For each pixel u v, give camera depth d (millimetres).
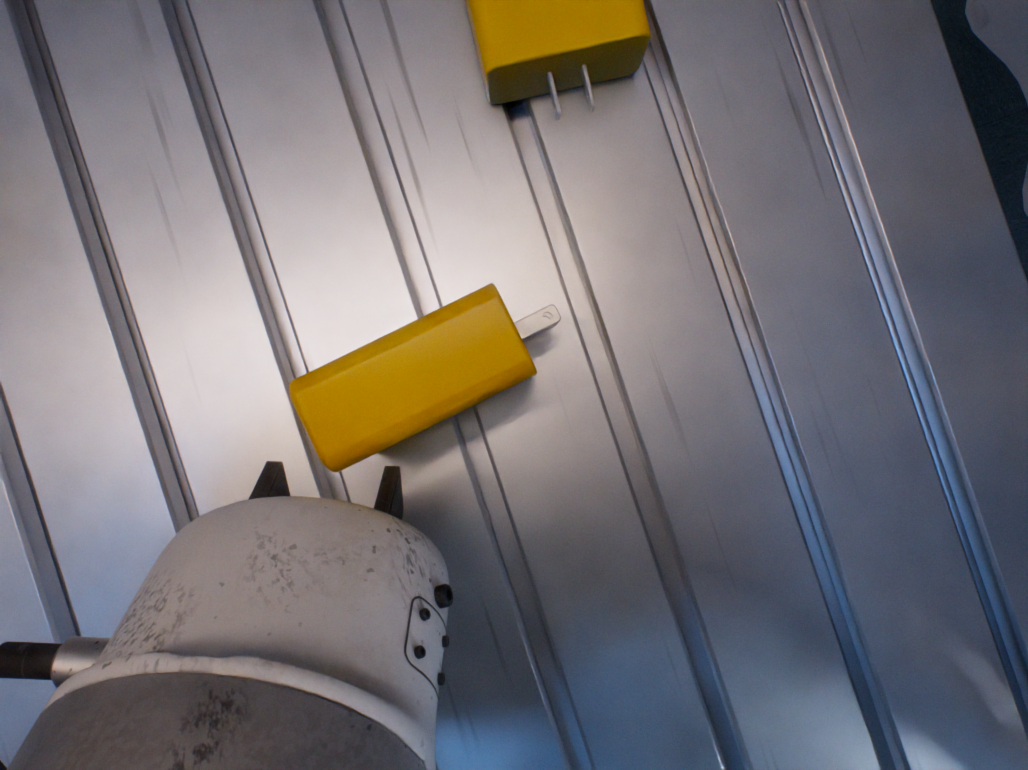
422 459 258
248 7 261
